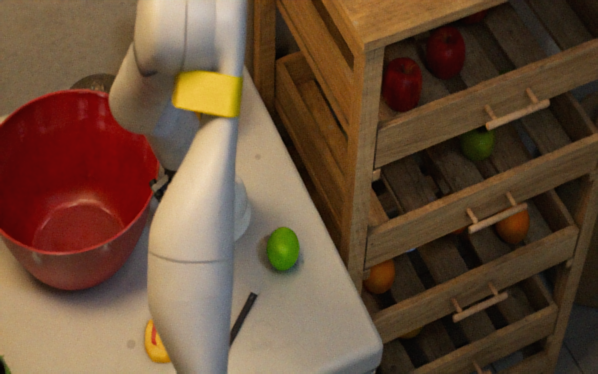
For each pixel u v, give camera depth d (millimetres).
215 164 1144
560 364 2812
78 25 2096
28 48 2074
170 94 1330
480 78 2086
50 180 1864
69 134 1854
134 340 1736
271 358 1726
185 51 1117
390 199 2759
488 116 2025
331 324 1766
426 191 2226
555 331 2608
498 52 2464
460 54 2049
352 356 1737
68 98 1827
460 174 2255
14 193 1813
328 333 1756
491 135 2243
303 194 1918
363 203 2001
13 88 2111
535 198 2515
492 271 2334
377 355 1757
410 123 1937
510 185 2183
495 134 2256
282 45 2363
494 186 2160
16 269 1805
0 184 1780
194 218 1141
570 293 2536
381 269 2318
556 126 2341
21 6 2015
